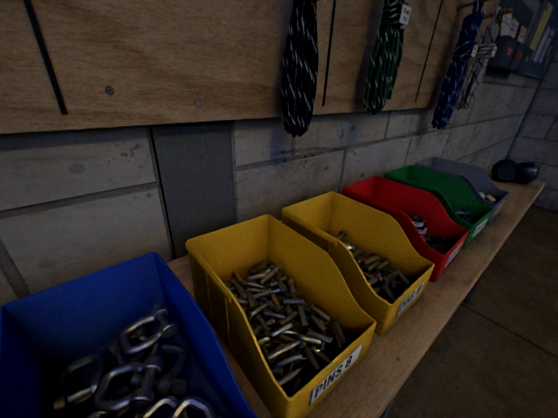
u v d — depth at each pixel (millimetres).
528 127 2573
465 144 1617
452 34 921
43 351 300
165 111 407
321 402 305
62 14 298
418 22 759
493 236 672
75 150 370
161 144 444
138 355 324
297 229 464
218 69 436
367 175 953
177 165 477
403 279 465
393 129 950
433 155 1322
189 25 384
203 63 417
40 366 300
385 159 998
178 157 472
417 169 781
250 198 622
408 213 614
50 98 318
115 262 468
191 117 437
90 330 329
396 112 918
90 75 334
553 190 2565
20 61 291
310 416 292
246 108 498
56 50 306
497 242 646
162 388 270
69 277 428
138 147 422
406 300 396
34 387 258
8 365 221
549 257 1884
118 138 399
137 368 269
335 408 300
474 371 1094
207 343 276
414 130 1067
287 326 359
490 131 1907
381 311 370
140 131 415
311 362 317
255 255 481
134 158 424
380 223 501
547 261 1838
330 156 764
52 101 320
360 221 536
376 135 888
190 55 400
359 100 717
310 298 428
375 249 527
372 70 621
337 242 398
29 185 353
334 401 307
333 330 390
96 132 378
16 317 270
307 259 405
